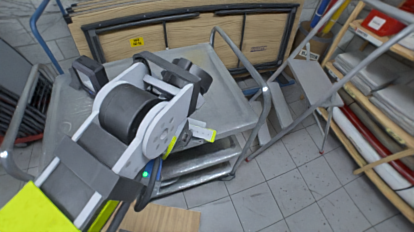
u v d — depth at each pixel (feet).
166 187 3.435
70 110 2.271
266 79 6.497
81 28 3.283
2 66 3.270
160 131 0.539
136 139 0.496
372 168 4.059
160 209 1.803
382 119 3.501
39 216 0.390
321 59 6.416
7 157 1.440
